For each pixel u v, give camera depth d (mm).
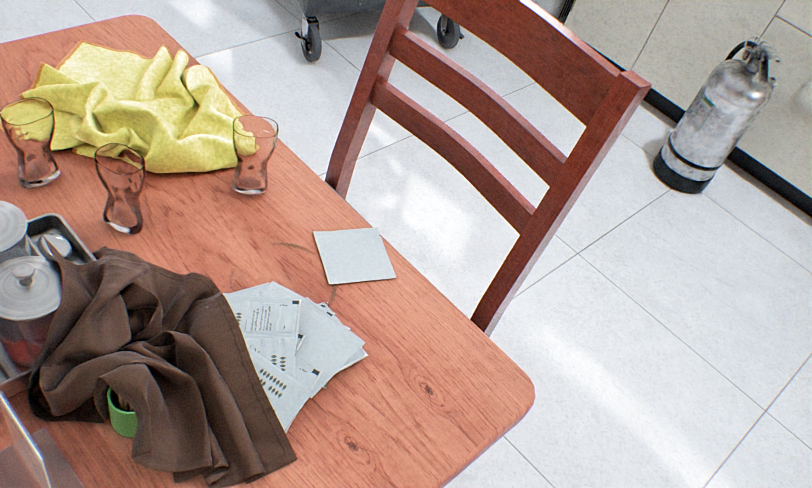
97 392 570
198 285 687
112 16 2245
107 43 936
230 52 2255
